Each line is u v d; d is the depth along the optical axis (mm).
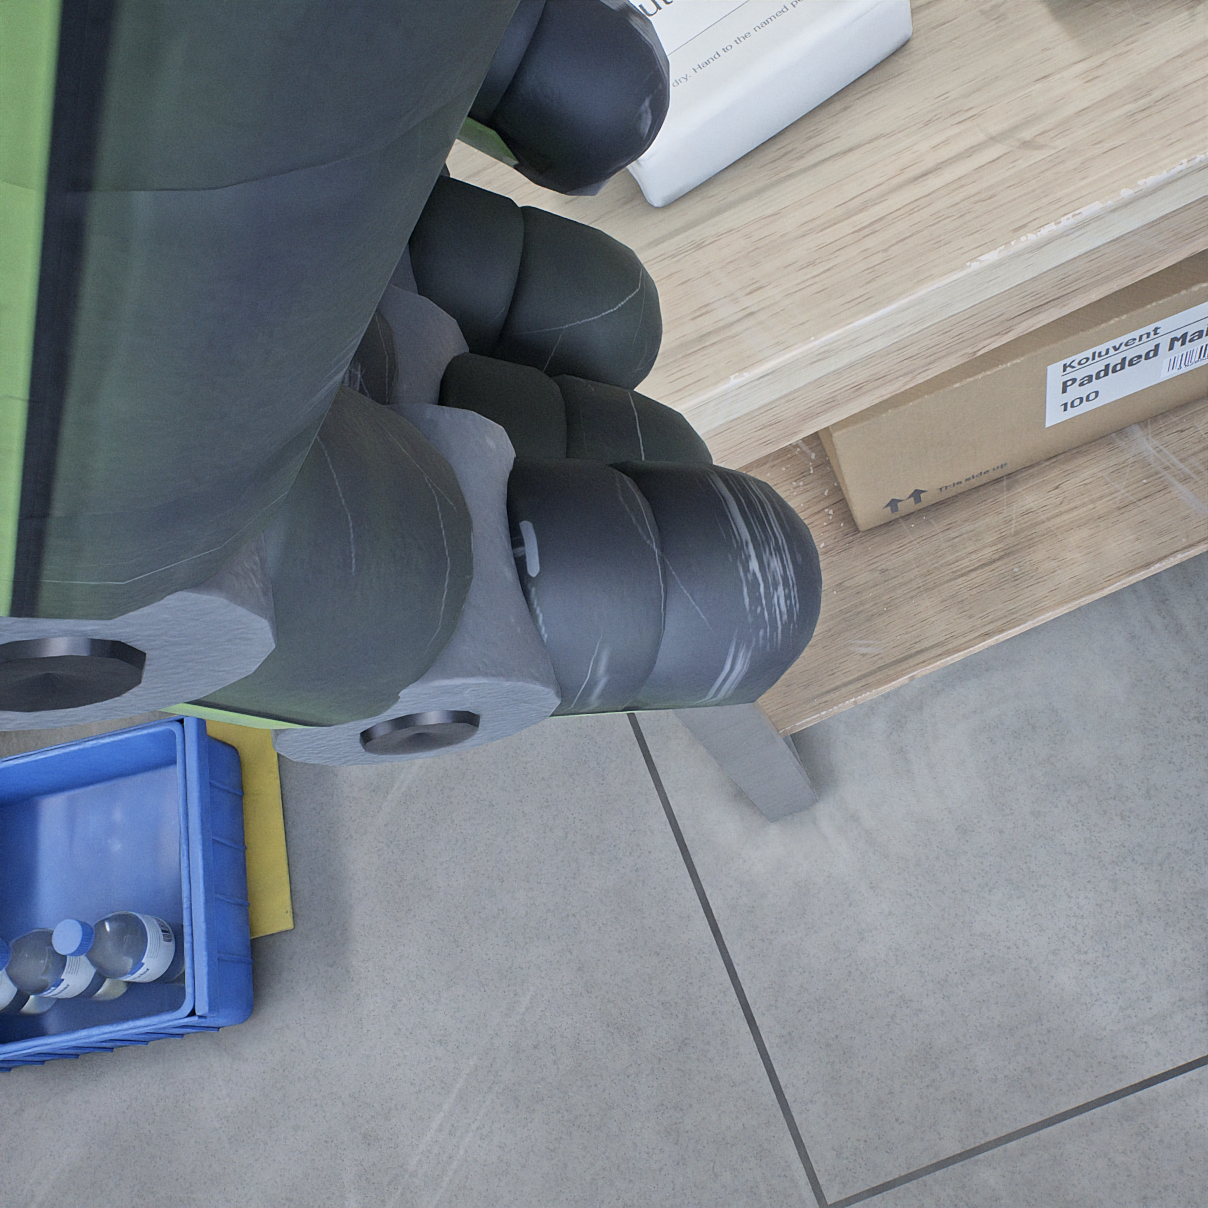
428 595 53
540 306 93
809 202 570
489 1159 1345
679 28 564
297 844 1511
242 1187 1403
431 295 91
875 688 1190
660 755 1432
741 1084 1305
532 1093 1355
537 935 1405
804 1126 1277
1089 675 1341
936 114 567
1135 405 1168
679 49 560
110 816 1563
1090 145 543
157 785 1560
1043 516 1199
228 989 1404
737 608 64
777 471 1282
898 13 559
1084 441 1203
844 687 1197
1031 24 569
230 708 51
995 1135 1232
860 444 1084
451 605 54
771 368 553
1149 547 1166
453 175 625
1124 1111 1211
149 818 1549
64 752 1470
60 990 1390
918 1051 1272
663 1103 1318
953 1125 1244
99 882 1540
